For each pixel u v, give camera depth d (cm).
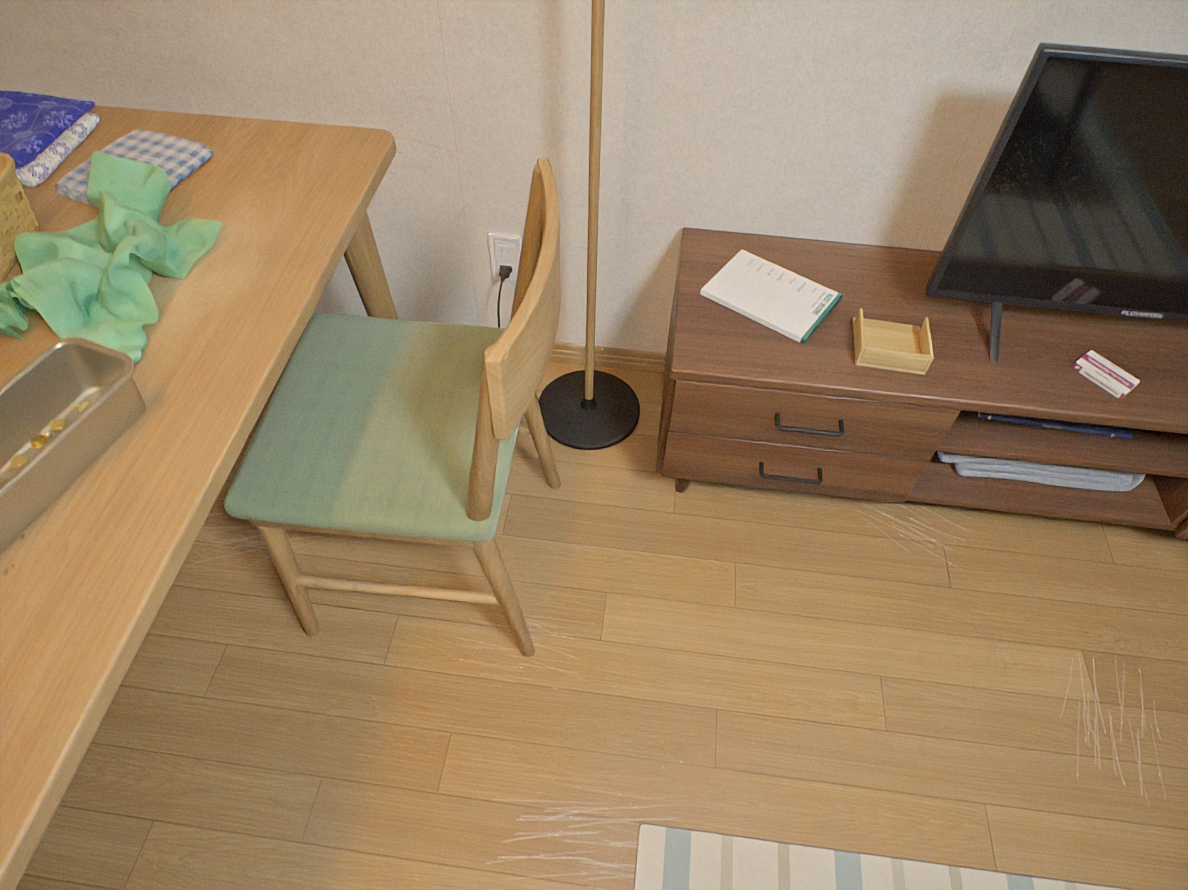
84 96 146.0
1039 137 106.9
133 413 80.5
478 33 127.4
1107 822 124.1
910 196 140.9
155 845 119.3
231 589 147.0
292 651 139.6
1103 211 114.4
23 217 97.2
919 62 122.1
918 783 127.4
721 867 118.6
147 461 78.3
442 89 136.0
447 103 138.0
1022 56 119.4
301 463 110.8
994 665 140.5
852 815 124.1
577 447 169.0
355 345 126.1
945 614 146.7
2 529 70.3
